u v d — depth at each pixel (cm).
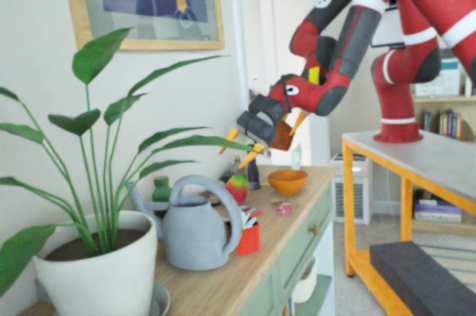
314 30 136.0
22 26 67.1
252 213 100.0
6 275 35.2
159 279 72.4
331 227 138.8
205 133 124.5
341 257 229.1
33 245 38.3
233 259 77.2
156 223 79.7
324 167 135.3
